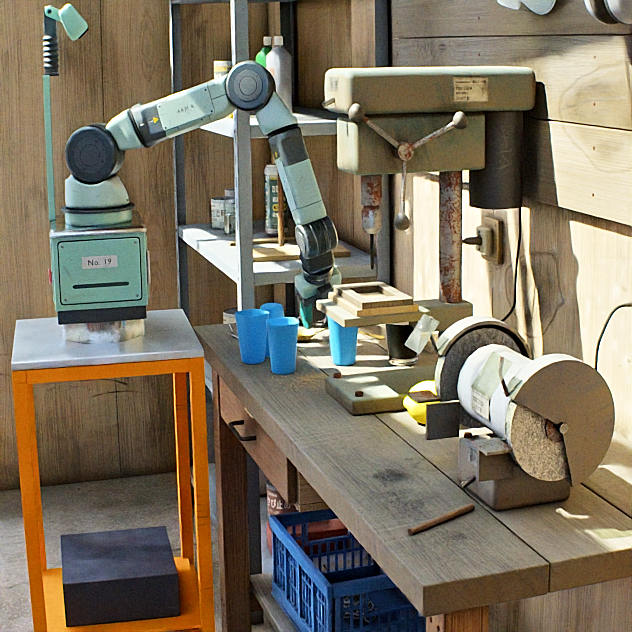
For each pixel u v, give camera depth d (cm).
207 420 400.9
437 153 212.6
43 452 411.0
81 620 260.7
